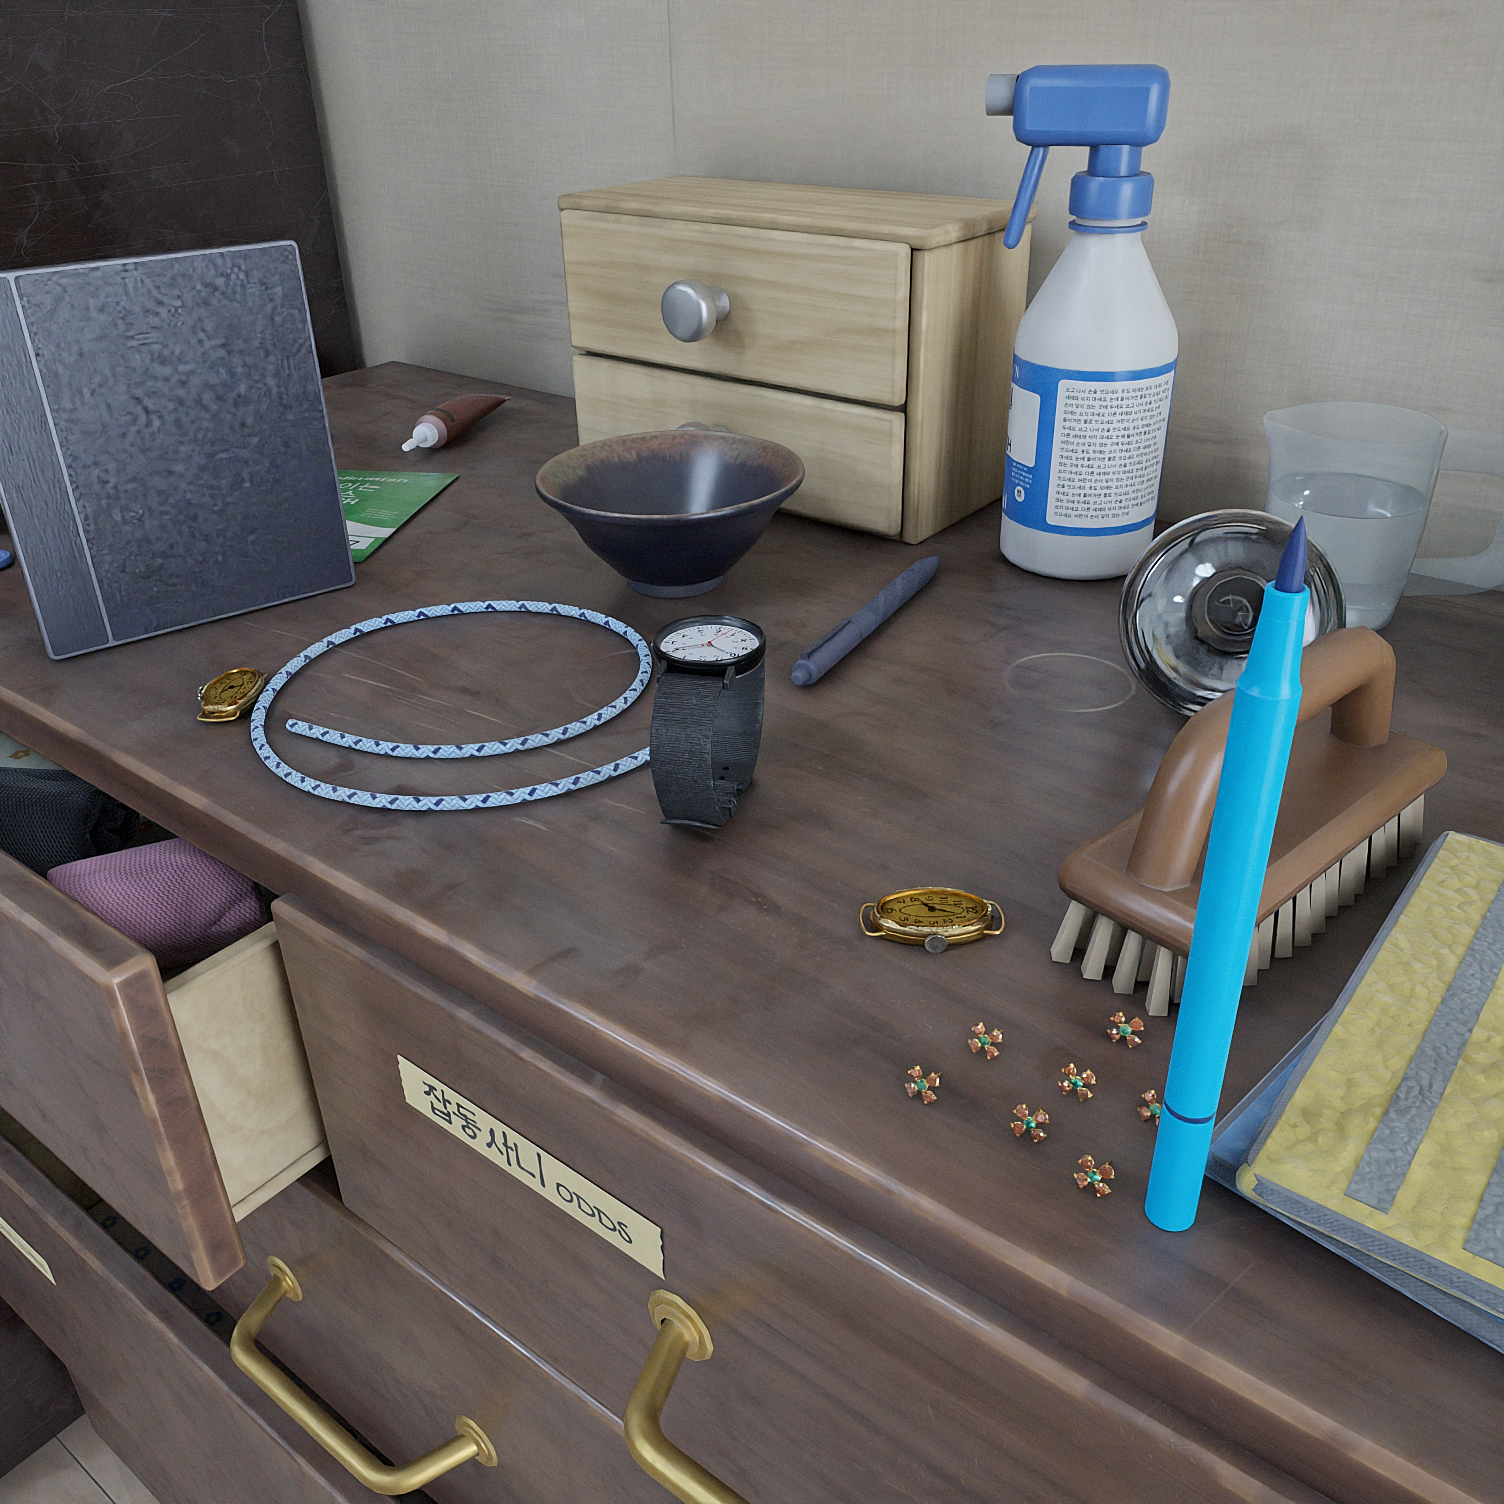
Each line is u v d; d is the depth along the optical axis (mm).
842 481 668
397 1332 539
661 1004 371
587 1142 378
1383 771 403
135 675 560
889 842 439
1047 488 607
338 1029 454
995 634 578
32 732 544
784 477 621
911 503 661
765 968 384
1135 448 594
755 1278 351
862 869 426
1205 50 605
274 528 604
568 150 858
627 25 792
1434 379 601
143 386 548
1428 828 440
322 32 955
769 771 481
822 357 645
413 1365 543
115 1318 741
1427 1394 265
